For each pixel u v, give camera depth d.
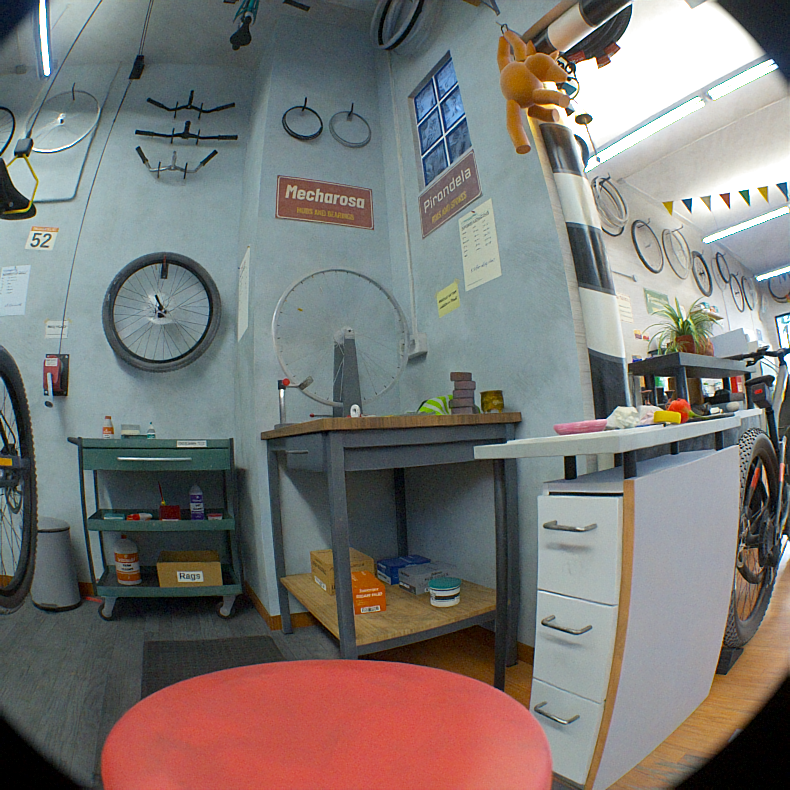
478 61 1.532
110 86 2.258
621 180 4.338
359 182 2.252
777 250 5.575
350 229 2.185
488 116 1.515
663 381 4.034
